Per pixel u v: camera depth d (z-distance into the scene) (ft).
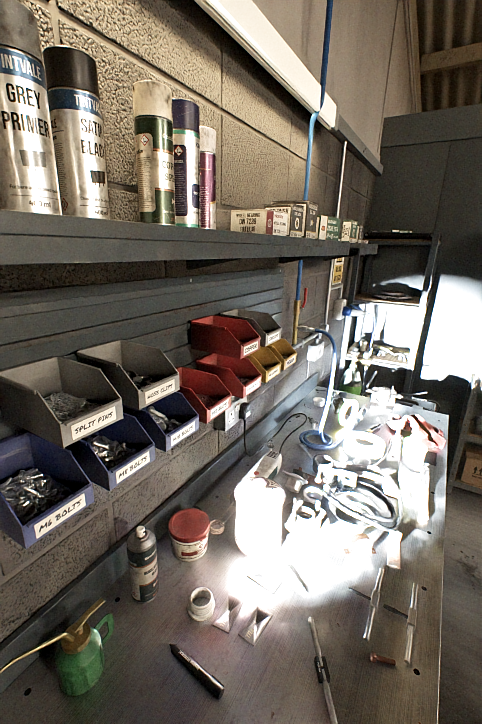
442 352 8.537
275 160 3.945
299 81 3.581
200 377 2.935
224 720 2.016
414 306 7.103
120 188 2.270
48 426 1.576
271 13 3.383
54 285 1.994
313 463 4.234
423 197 7.913
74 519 2.429
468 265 7.816
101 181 1.583
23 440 1.915
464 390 8.508
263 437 5.013
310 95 3.864
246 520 2.970
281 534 3.143
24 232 1.011
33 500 1.679
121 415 1.823
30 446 1.954
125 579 2.846
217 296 3.378
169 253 1.542
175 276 2.860
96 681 2.166
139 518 3.048
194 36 2.560
